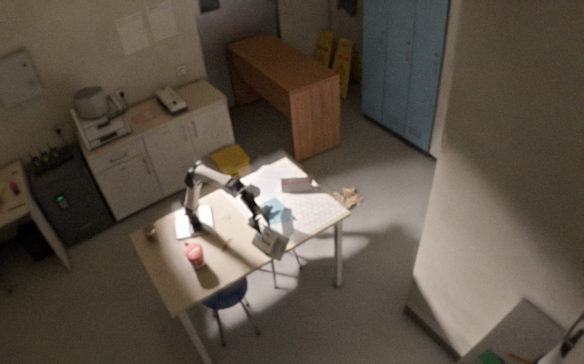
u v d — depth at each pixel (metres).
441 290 2.163
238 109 4.609
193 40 3.366
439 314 2.278
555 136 1.230
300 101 3.430
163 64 3.327
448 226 1.896
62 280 2.978
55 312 2.760
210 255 2.163
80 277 2.994
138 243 2.257
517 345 1.490
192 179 1.982
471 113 1.495
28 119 2.874
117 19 2.894
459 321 2.138
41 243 3.062
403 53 3.375
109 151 2.978
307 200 2.418
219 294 2.298
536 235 1.466
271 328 2.606
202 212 2.384
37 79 2.705
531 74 1.208
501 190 1.530
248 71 4.015
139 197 3.362
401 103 3.686
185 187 3.686
